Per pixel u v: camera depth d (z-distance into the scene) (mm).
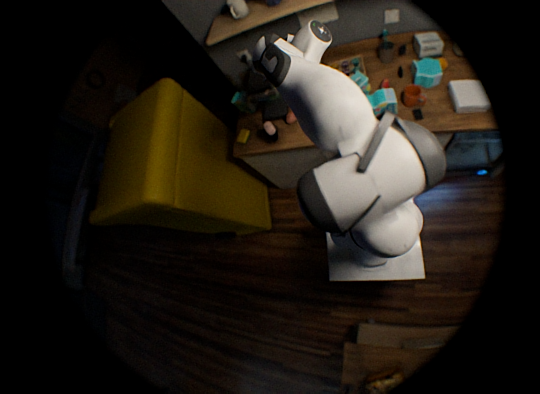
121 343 2423
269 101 1236
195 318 2071
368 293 1527
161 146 1012
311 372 1503
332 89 259
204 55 3492
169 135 1073
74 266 3022
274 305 1792
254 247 2033
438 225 1456
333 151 293
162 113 1078
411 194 256
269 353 1680
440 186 1522
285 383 1547
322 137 273
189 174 1146
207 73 3259
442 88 881
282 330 1699
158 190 932
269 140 1208
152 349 2183
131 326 2420
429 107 887
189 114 1271
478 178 1407
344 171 267
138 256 2702
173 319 2180
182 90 1258
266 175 1666
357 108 248
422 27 909
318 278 1712
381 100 863
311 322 1629
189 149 1197
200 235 2350
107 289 2826
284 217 1994
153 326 2269
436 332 1152
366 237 314
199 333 2002
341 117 251
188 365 1942
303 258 1811
